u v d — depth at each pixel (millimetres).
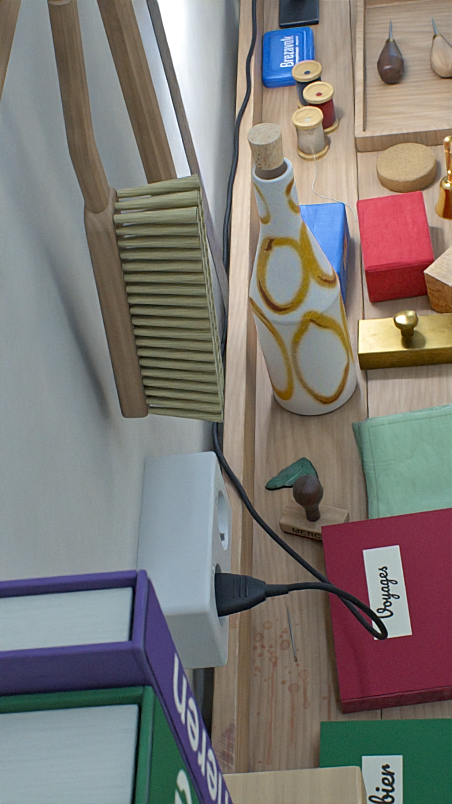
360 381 1378
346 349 1326
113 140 1053
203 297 860
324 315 1274
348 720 1117
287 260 1239
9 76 807
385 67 1632
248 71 1614
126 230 827
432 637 1163
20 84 827
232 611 1000
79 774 312
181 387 917
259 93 1652
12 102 808
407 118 1606
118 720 319
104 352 963
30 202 824
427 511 1229
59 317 861
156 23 972
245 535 1236
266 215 1216
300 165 1592
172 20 1351
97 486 911
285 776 525
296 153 1606
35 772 314
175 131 1310
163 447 1123
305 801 517
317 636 1205
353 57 1702
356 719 1151
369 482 1290
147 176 932
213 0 1631
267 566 1258
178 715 342
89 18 1015
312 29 1750
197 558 991
